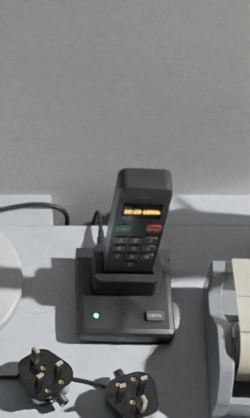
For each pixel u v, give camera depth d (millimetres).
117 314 1151
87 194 1240
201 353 1162
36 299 1173
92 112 1125
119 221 1068
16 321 1159
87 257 1179
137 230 1082
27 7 1000
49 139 1156
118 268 1137
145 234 1088
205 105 1127
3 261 1170
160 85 1098
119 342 1159
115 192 1057
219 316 1146
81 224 1287
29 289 1178
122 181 1031
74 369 1140
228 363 1095
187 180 1230
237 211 1248
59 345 1151
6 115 1120
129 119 1137
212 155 1196
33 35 1029
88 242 1211
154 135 1161
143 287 1150
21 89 1090
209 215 1242
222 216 1243
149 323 1149
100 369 1143
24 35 1029
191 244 1222
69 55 1054
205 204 1248
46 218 1221
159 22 1026
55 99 1105
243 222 1242
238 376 1105
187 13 1019
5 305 1147
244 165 1214
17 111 1116
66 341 1154
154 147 1178
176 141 1172
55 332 1158
